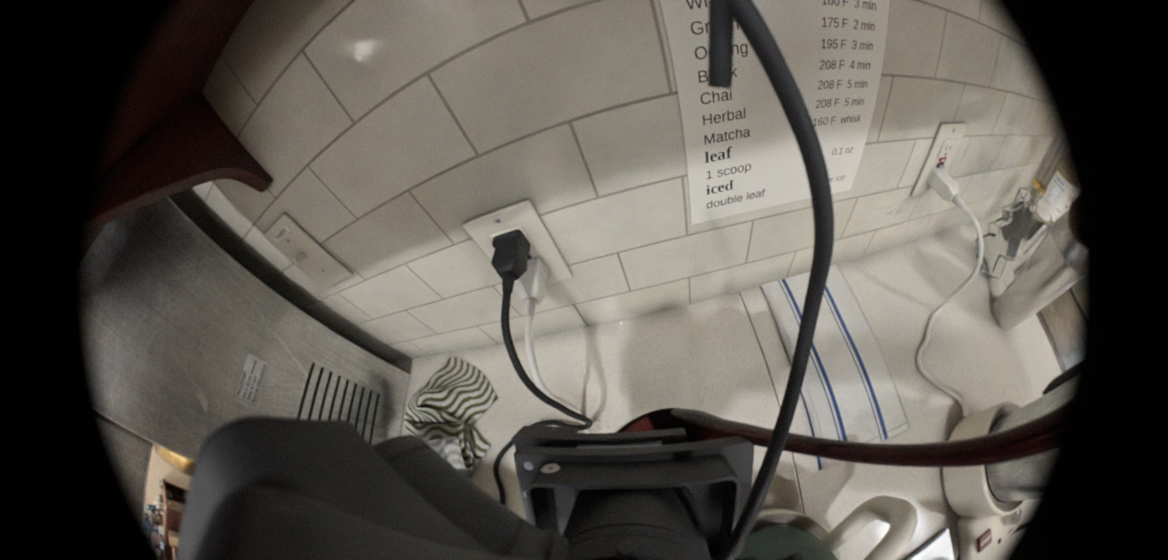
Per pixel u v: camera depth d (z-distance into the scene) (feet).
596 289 1.176
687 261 1.070
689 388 1.104
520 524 0.178
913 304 0.877
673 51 0.497
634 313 1.346
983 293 0.674
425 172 0.698
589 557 0.203
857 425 0.755
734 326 1.184
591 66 0.528
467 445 1.181
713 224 0.923
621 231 0.932
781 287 1.190
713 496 0.337
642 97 0.589
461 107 0.574
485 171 0.722
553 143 0.676
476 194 0.777
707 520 0.334
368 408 1.219
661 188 0.803
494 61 0.500
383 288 1.078
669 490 0.310
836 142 0.642
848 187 0.774
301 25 0.309
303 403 0.877
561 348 1.394
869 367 0.848
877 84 0.465
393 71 0.471
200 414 0.417
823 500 0.672
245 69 0.315
